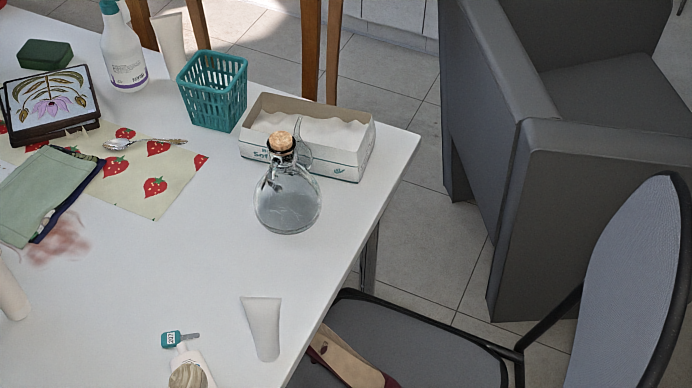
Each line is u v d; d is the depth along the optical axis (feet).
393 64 8.720
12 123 4.176
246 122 4.134
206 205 3.929
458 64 5.579
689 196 2.752
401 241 6.836
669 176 2.917
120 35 4.291
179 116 4.427
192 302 3.496
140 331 3.382
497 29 4.869
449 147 6.735
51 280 3.576
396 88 8.406
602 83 6.154
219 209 3.910
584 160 4.208
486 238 6.873
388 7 8.389
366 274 5.169
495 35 4.821
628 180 4.423
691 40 7.069
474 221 7.018
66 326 3.396
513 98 4.377
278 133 3.461
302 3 5.252
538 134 4.155
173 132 4.328
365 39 9.066
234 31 9.152
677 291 2.434
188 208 3.912
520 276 5.473
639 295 2.699
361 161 3.964
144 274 3.607
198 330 3.389
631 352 2.456
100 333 3.372
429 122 8.004
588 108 5.937
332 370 4.042
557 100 6.027
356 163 3.931
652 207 2.941
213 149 4.231
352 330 4.477
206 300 3.505
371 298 4.743
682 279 2.464
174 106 4.491
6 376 3.215
